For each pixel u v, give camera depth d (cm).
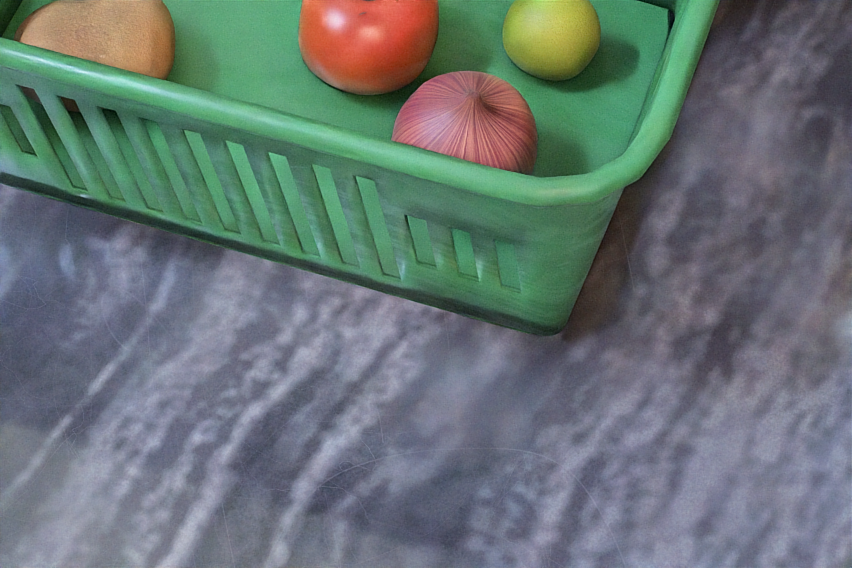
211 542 83.6
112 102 80.7
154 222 90.6
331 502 84.3
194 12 97.0
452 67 94.8
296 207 91.2
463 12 96.4
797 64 94.8
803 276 89.0
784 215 90.6
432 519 83.8
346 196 81.3
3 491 85.0
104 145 84.8
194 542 83.6
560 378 86.9
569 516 83.6
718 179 91.7
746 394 86.2
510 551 82.9
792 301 88.4
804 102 93.7
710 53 95.3
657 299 88.7
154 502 84.6
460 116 87.3
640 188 91.6
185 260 90.5
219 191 91.8
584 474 84.6
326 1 91.1
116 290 89.9
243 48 95.8
